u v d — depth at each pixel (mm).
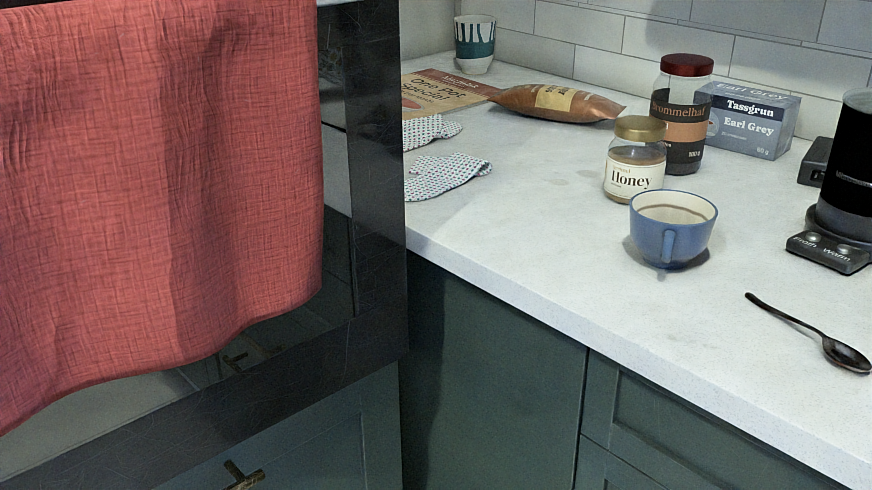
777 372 629
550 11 1390
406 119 1188
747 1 1115
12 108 463
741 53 1147
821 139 1023
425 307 969
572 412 821
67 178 501
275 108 587
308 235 652
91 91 488
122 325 561
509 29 1478
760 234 850
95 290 542
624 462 787
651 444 753
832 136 1086
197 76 536
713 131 1083
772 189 959
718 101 1063
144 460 702
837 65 1050
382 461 985
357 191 763
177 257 562
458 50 1418
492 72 1449
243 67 561
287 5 565
